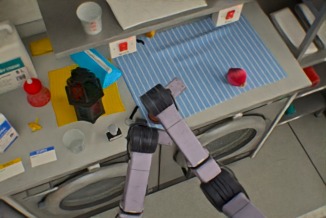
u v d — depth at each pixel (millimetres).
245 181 2270
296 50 1653
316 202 2222
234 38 1602
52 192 1514
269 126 1933
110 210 2171
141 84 1486
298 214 2187
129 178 1029
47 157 1335
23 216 1723
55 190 1504
